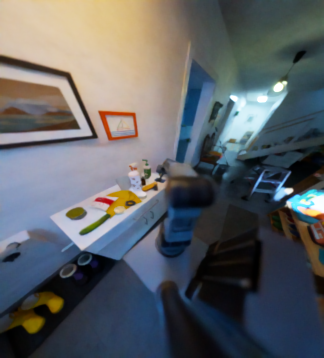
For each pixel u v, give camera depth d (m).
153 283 0.394
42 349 0.638
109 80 0.540
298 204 1.437
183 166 0.297
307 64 1.574
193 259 0.469
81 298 0.814
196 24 0.773
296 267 0.200
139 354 0.647
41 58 0.364
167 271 0.427
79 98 0.474
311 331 0.139
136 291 0.871
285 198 2.088
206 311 0.288
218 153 2.966
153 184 0.913
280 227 1.381
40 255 0.725
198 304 0.298
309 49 1.257
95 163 0.703
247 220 1.557
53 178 0.563
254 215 1.651
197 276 0.395
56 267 0.892
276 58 1.492
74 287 0.861
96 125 0.596
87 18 0.396
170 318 0.149
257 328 0.138
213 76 1.308
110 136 0.673
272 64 1.657
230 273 0.244
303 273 0.193
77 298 0.812
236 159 3.859
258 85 2.712
